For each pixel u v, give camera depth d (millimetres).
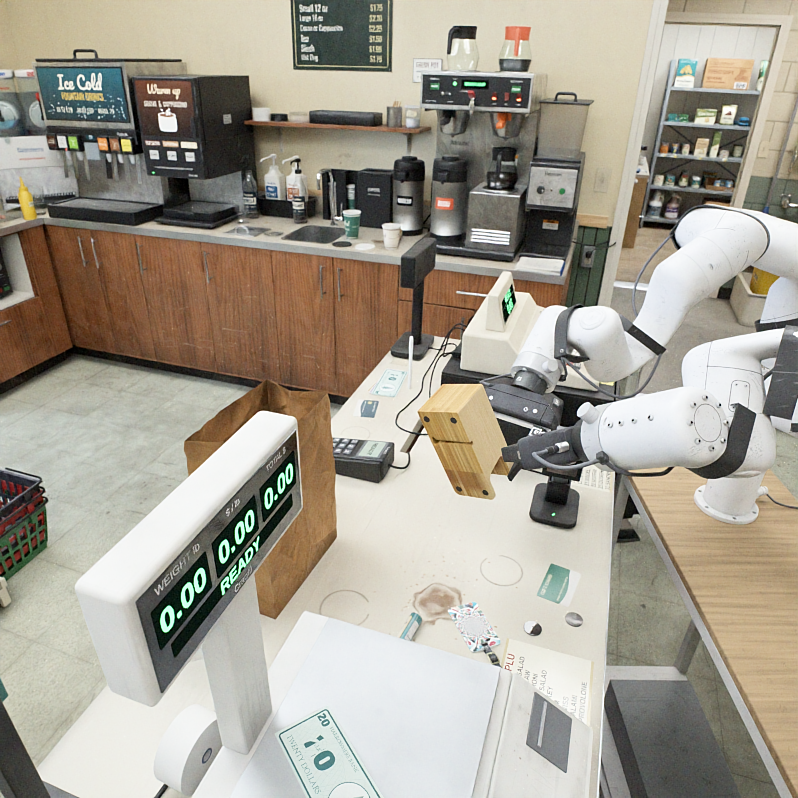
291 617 950
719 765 1414
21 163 3435
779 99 4373
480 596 996
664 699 1568
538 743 693
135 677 440
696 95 6923
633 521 2576
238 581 547
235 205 3388
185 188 3529
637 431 588
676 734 1483
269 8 3128
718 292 5120
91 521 2501
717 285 923
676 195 7181
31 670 1879
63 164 3530
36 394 3428
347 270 2917
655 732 1487
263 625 935
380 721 674
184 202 3418
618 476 1443
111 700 816
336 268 2931
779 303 1025
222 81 3010
